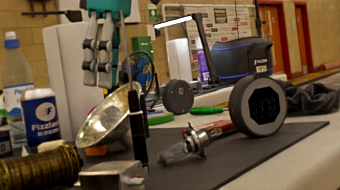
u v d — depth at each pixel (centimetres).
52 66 92.4
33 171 49.3
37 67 636.9
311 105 78.5
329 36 1563.0
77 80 91.6
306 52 1431.8
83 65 66.6
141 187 45.1
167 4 857.2
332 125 66.7
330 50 1562.8
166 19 869.4
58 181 51.5
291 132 64.0
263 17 1222.7
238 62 201.0
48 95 81.7
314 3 1474.2
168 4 859.6
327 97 81.0
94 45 66.1
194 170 50.5
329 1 1585.7
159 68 843.7
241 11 1073.3
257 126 63.1
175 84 112.3
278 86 64.3
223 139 67.0
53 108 82.5
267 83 63.6
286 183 42.0
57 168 51.0
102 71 66.0
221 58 205.4
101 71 66.0
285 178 43.2
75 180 53.3
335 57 1596.7
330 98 79.0
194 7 923.2
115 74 72.2
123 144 70.1
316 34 1470.1
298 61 1343.7
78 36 91.7
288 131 65.1
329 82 1001.1
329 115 76.2
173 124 96.8
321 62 1488.6
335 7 1630.7
